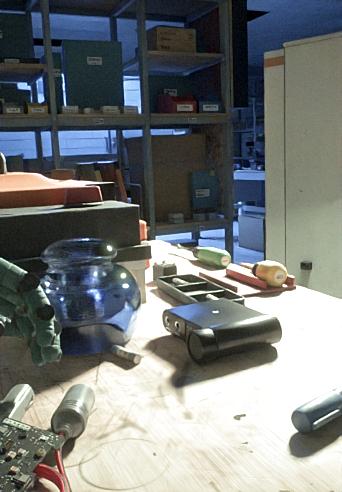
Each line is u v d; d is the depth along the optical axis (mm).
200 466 335
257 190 6186
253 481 317
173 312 565
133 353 507
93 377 479
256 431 374
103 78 3047
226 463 337
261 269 762
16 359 530
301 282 1781
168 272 823
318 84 1631
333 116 1614
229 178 3207
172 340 566
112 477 327
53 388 459
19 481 301
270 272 745
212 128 3374
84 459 348
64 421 360
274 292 743
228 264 916
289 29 8699
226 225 3247
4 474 305
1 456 318
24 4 3072
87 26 7976
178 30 2956
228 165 3192
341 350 519
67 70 2964
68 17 7425
